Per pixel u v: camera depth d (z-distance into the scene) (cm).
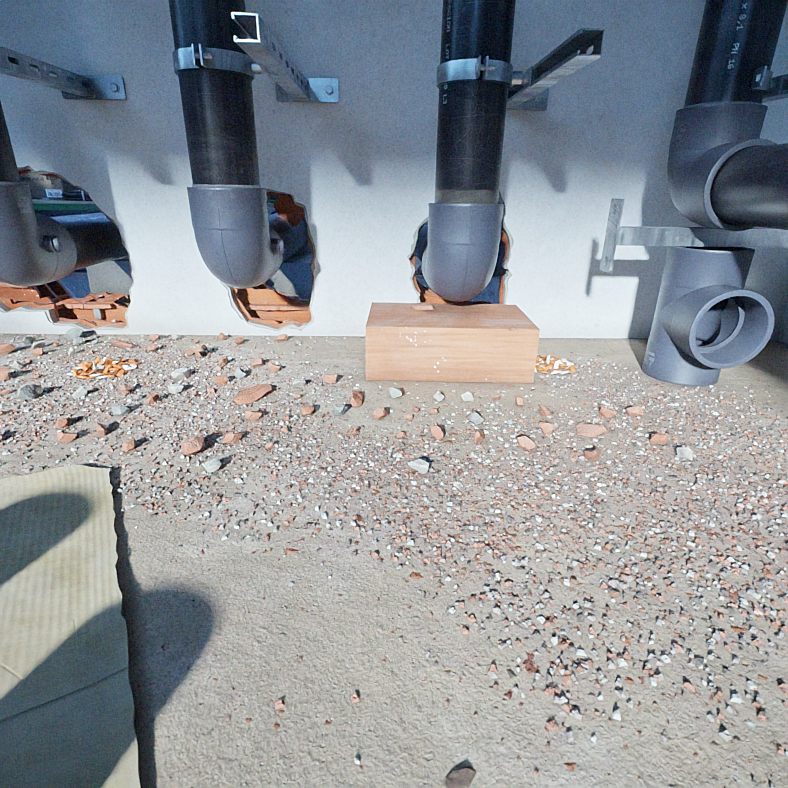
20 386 85.1
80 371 91.2
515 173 104.0
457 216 82.5
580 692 35.0
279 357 101.7
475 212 82.0
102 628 38.7
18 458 63.3
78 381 87.9
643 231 85.7
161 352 102.8
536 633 39.3
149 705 33.7
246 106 79.0
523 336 86.6
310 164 102.6
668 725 32.9
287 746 31.4
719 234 86.3
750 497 57.6
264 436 69.8
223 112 76.8
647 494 57.8
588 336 118.0
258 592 43.1
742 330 85.9
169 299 112.7
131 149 100.8
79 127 99.1
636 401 83.2
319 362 99.2
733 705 34.3
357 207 105.9
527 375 89.4
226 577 44.7
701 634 39.7
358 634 39.2
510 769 30.3
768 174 65.3
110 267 130.3
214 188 79.7
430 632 39.5
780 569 46.7
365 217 106.8
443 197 83.8
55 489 56.4
